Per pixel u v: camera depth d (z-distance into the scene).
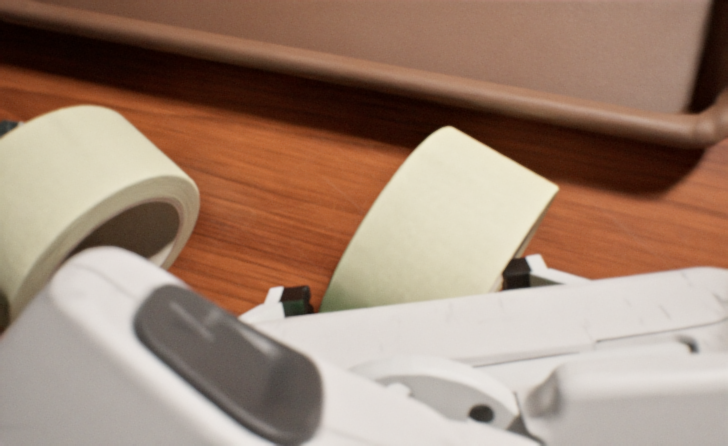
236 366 0.101
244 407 0.092
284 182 0.368
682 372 0.144
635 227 0.329
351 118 0.365
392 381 0.155
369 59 0.364
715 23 0.331
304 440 0.093
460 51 0.355
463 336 0.192
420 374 0.154
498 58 0.350
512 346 0.183
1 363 0.097
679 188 0.328
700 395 0.143
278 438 0.091
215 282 0.368
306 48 0.372
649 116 0.312
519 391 0.162
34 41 0.411
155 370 0.090
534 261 0.253
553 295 0.205
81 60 0.402
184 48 0.363
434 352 0.186
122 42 0.380
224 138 0.378
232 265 0.367
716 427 0.145
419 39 0.360
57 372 0.093
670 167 0.330
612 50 0.339
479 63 0.352
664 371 0.145
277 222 0.366
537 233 0.338
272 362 0.107
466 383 0.155
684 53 0.332
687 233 0.324
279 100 0.374
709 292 0.191
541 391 0.155
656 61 0.335
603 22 0.342
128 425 0.091
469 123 0.352
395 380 0.155
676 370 0.145
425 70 0.357
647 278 0.206
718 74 0.324
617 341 0.178
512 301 0.206
